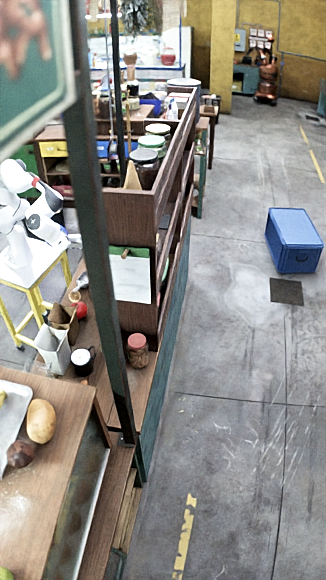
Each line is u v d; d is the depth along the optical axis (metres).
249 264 3.393
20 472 0.831
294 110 6.852
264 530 1.793
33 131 0.337
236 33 6.506
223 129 5.769
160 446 2.225
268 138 5.561
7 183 1.537
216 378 2.572
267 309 3.009
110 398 1.542
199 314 2.986
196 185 3.948
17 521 0.734
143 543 1.772
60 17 0.316
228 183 4.438
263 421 2.322
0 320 2.955
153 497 1.984
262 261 3.422
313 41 6.293
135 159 1.332
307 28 6.093
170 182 1.452
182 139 1.666
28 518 0.743
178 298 2.562
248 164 4.831
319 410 2.346
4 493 0.785
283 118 6.384
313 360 2.643
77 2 0.364
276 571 1.588
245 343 2.777
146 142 1.447
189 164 2.145
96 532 1.092
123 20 1.365
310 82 7.072
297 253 3.156
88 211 0.618
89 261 0.702
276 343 2.768
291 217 3.383
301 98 7.431
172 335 2.455
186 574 1.624
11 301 3.106
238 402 2.433
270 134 5.699
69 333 1.662
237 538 1.772
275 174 4.649
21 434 0.909
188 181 2.576
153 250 1.289
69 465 0.855
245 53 6.939
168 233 1.631
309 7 5.678
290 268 3.283
